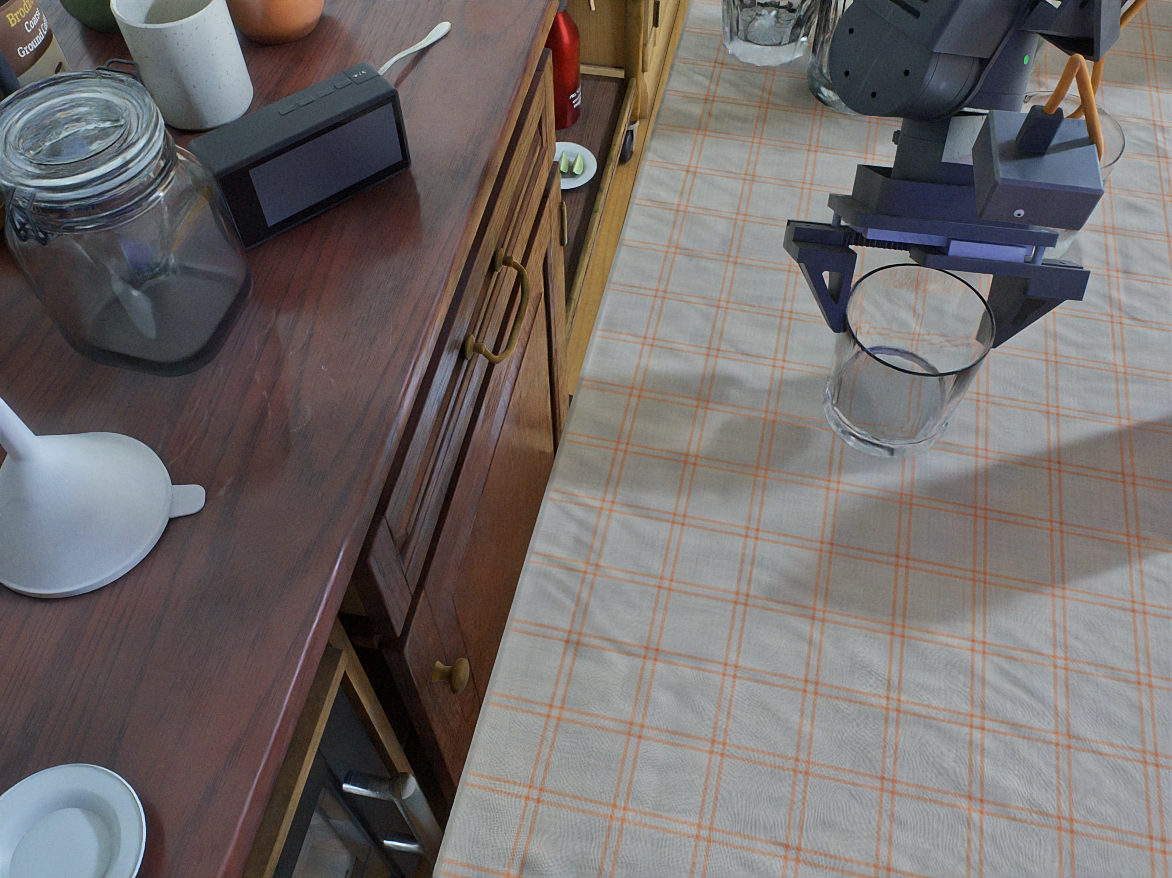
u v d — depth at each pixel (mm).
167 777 549
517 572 1275
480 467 996
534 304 1126
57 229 584
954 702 536
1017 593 570
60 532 593
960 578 576
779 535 592
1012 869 490
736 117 800
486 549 1061
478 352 847
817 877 488
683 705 536
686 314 687
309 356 711
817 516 599
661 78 2282
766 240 725
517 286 1018
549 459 1387
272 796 696
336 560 623
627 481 613
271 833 682
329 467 659
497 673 547
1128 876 487
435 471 820
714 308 690
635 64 1955
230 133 727
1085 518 597
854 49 490
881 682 542
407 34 917
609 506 604
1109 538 589
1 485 590
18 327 728
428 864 1265
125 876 509
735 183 758
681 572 579
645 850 496
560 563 583
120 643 593
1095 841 496
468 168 818
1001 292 571
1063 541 588
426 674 887
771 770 517
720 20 871
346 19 931
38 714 569
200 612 603
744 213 740
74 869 519
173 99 816
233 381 699
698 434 632
